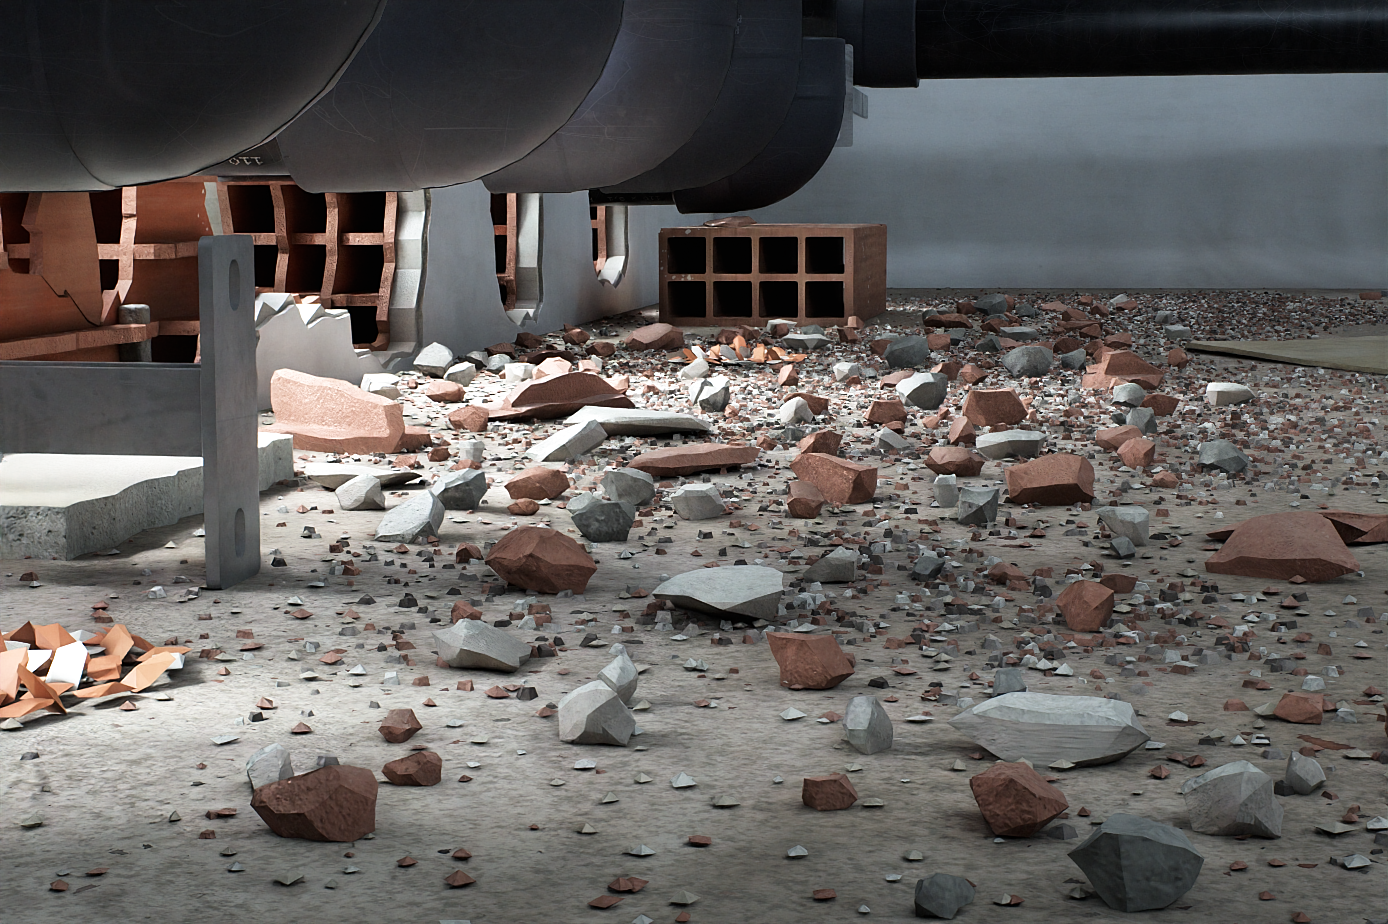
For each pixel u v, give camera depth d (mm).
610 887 431
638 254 2677
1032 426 1286
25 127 792
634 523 907
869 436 1237
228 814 485
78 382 770
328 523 923
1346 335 2096
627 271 2610
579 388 1378
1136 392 1391
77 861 454
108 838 470
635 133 1583
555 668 637
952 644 658
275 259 1922
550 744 548
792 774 519
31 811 491
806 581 777
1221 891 430
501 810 490
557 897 429
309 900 428
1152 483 1023
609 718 544
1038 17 2721
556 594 755
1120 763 527
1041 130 3159
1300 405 1387
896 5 2743
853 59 2763
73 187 830
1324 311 2475
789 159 2382
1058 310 2541
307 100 821
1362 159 3094
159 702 597
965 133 3177
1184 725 564
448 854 457
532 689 599
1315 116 3097
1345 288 3117
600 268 2599
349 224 1819
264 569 810
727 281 2373
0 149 802
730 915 417
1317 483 1032
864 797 499
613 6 1198
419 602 742
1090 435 1215
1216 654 639
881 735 540
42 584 781
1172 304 2670
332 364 1555
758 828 475
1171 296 2870
